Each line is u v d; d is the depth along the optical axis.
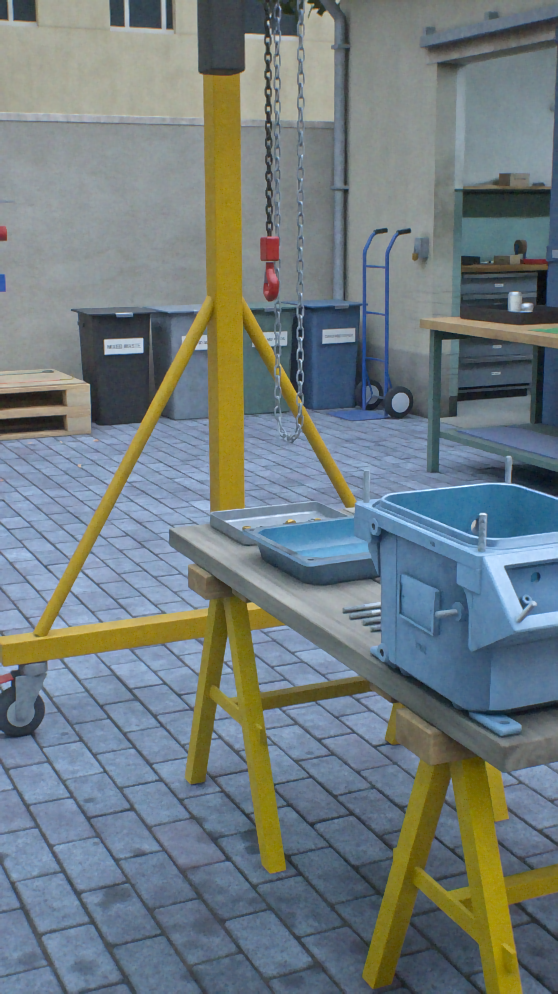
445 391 7.977
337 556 2.309
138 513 5.501
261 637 3.895
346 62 8.509
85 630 3.178
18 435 7.310
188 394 7.949
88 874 2.505
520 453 5.731
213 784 2.900
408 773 2.961
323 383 8.316
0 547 4.954
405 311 8.111
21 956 2.236
